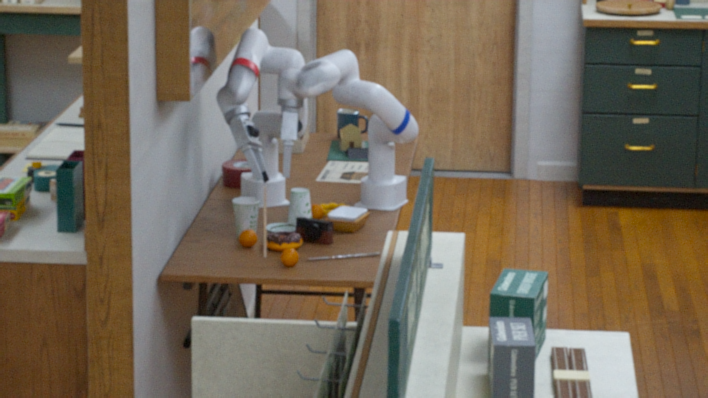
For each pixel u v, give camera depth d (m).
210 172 6.555
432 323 3.224
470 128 9.992
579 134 9.568
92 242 5.224
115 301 5.257
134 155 5.260
